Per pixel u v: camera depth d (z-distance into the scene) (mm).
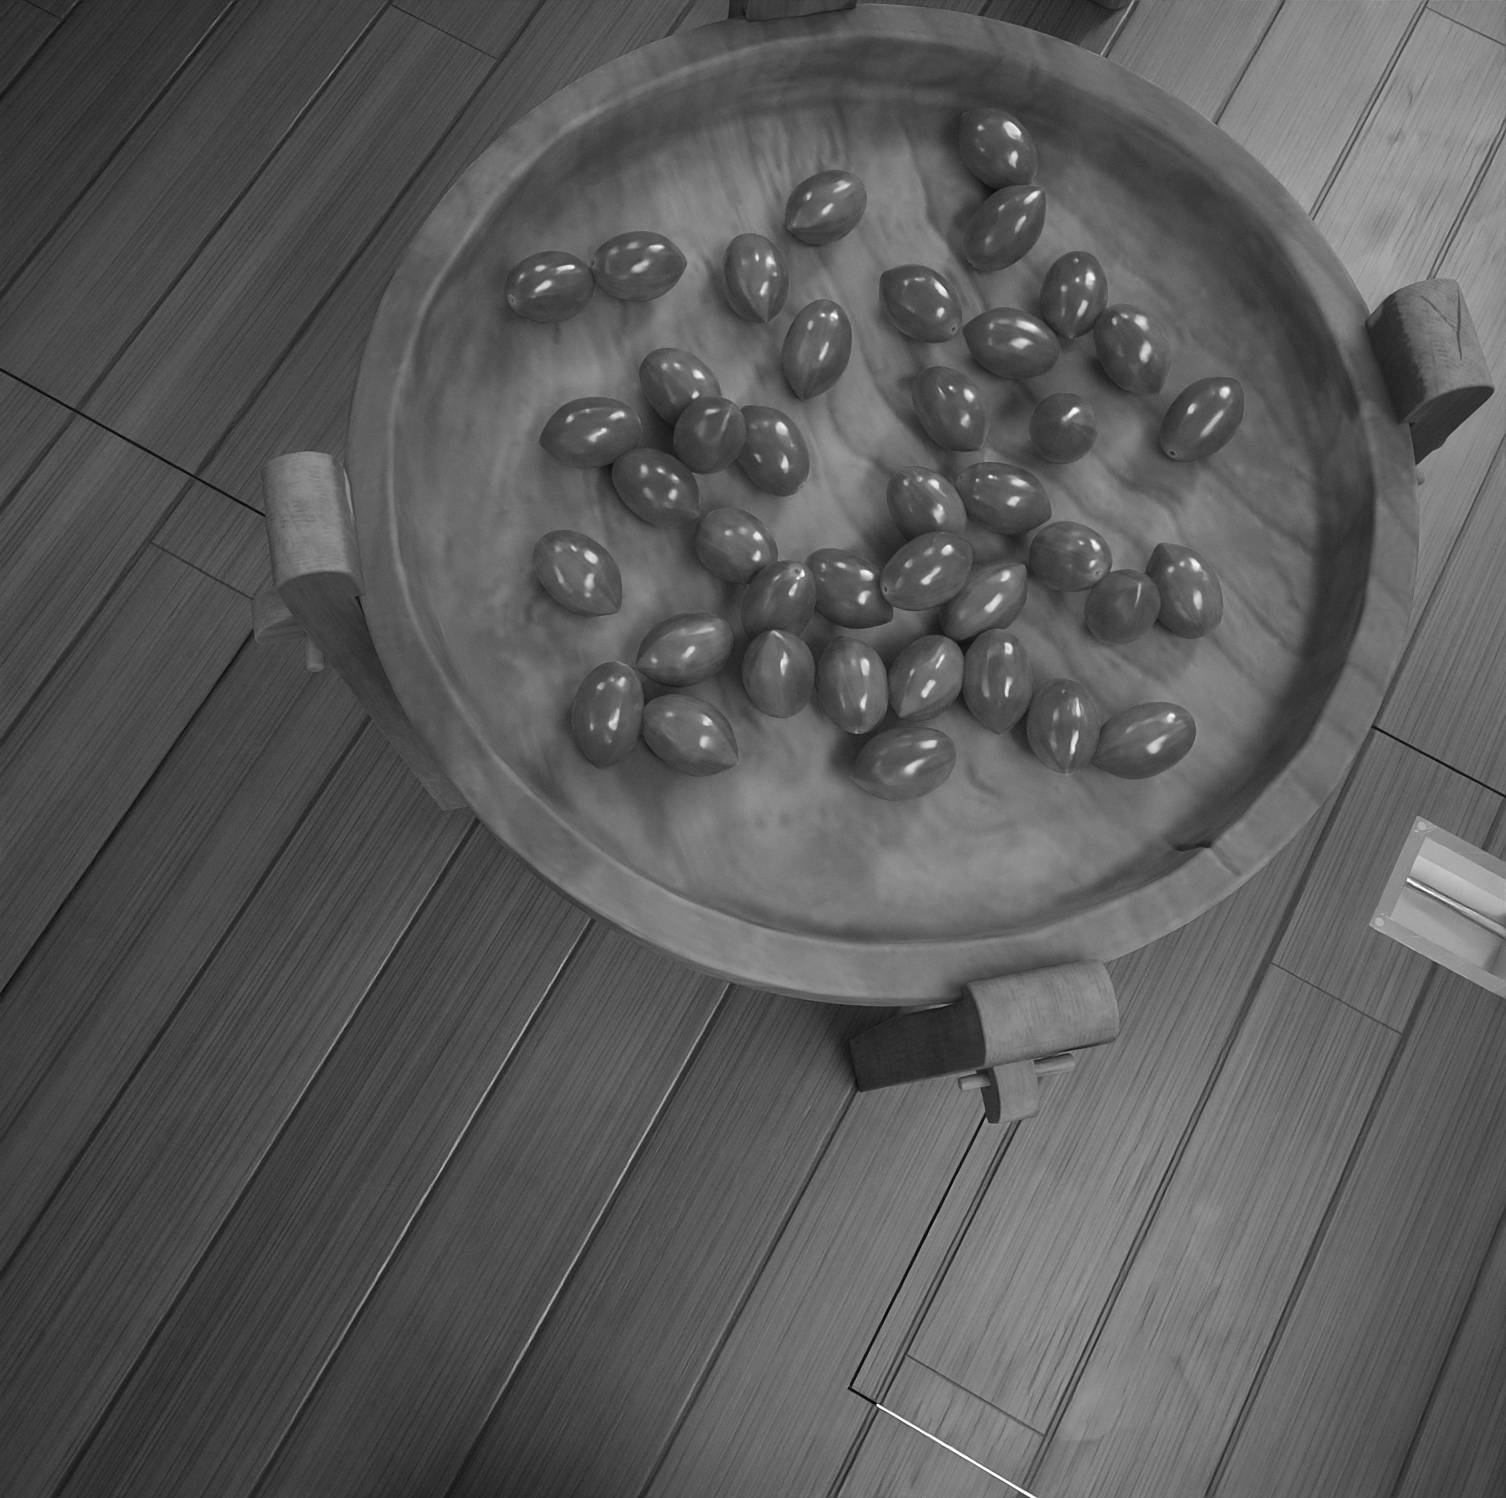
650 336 675
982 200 698
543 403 662
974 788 625
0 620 986
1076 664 643
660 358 643
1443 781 999
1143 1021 949
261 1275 887
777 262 659
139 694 977
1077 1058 941
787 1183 914
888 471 668
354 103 1100
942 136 703
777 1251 903
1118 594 609
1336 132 1130
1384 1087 944
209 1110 910
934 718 635
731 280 659
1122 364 655
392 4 1124
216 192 1076
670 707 599
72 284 1052
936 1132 925
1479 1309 912
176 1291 883
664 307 679
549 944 945
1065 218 696
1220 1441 886
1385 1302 910
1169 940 963
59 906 939
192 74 1101
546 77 1113
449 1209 901
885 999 568
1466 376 609
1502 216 1117
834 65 689
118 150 1081
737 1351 887
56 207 1067
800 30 675
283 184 1080
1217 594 626
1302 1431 889
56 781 959
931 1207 913
